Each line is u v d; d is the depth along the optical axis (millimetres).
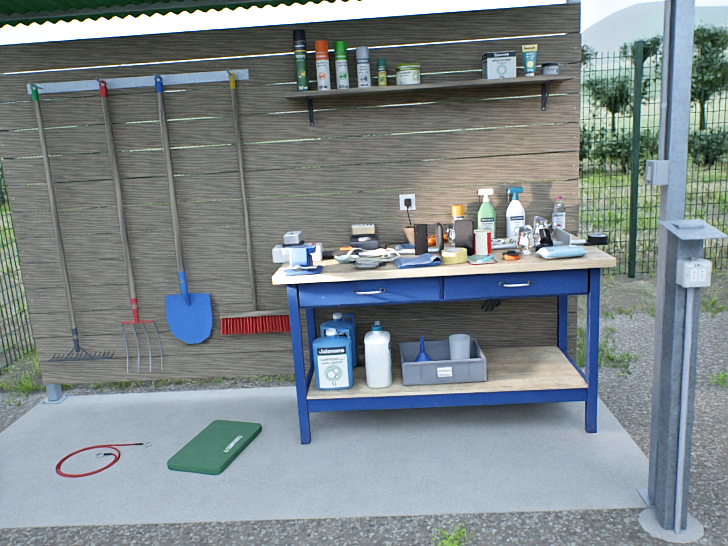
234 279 3444
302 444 2976
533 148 3225
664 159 2105
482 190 3208
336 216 3343
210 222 3378
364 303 2822
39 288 3516
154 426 3269
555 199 3278
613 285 5471
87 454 3013
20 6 3140
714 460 2622
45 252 3451
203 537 2326
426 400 2913
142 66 3210
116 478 2776
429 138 3234
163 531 2378
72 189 3367
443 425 3077
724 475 2510
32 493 2697
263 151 3282
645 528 2214
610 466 2620
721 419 2967
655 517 2266
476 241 2884
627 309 4696
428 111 3204
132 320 3520
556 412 3138
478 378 2958
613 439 2839
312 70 3181
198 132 3273
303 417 2946
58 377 3616
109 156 3319
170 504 2548
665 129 2071
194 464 2785
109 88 3235
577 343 4104
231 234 3388
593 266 2673
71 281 3483
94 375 3604
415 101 3196
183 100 3240
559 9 3072
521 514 2342
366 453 2854
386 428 3083
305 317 3476
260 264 3419
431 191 3294
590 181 13678
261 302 3476
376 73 3173
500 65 3002
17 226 3425
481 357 3009
